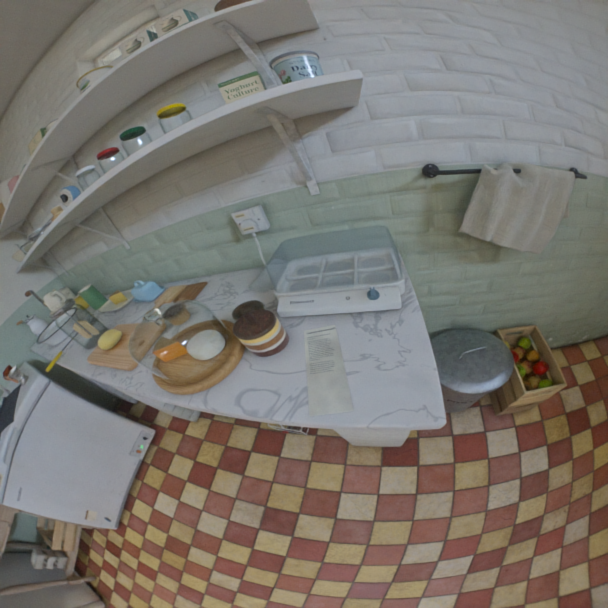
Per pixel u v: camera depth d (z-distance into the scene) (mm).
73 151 461
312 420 290
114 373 483
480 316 796
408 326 393
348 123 412
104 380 467
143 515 553
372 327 417
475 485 503
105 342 538
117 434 840
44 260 1015
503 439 631
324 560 335
